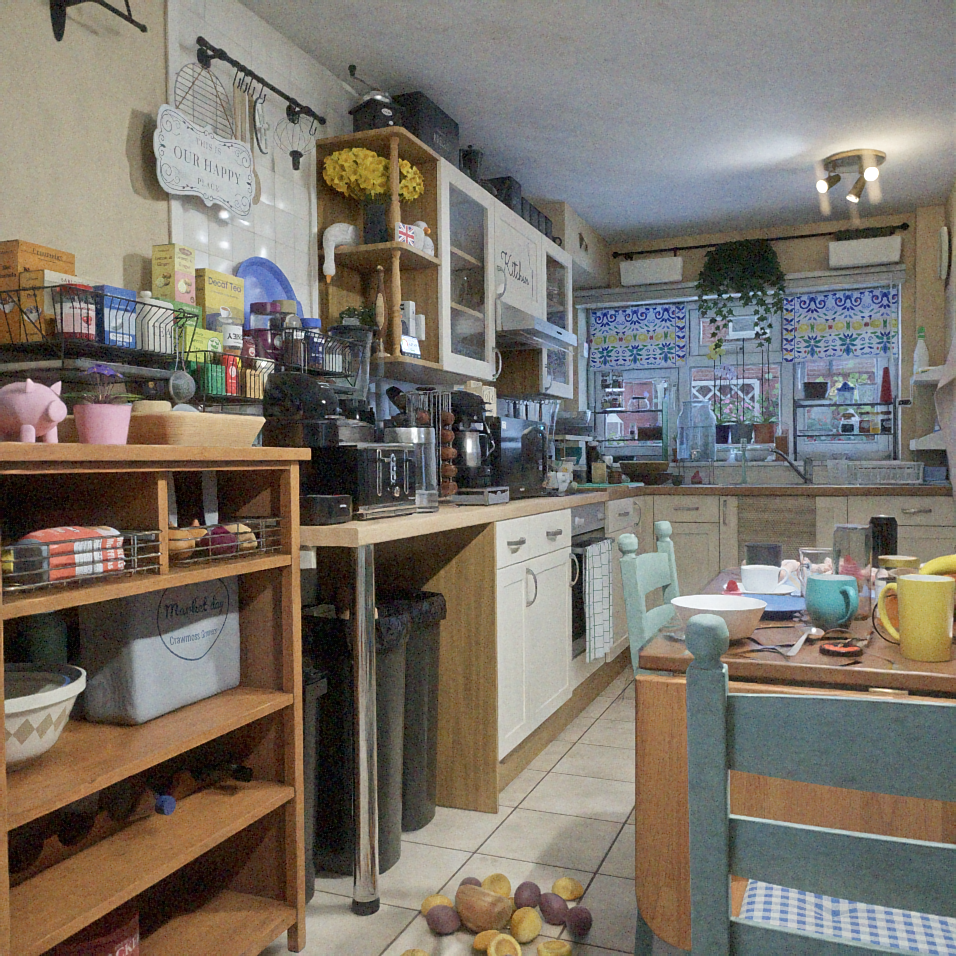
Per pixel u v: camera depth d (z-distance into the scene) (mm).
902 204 4544
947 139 3623
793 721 797
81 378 1898
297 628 1895
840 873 796
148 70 2170
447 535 2676
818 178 4109
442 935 1969
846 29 2685
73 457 1314
